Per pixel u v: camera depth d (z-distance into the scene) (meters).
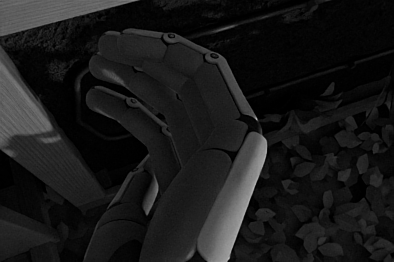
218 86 0.142
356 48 0.763
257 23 0.538
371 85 1.028
